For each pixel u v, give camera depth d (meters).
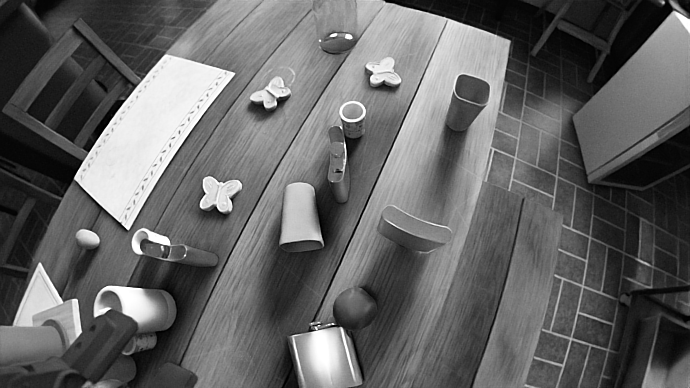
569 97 1.486
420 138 0.500
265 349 0.374
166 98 0.551
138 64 1.691
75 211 0.458
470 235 0.743
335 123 0.514
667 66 0.709
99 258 0.421
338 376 0.341
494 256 0.719
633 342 0.853
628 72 0.934
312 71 0.565
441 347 0.638
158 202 0.463
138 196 0.463
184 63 0.592
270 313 0.394
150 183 0.472
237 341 0.378
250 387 0.352
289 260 0.424
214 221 0.448
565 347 0.986
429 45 0.592
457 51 0.586
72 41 0.553
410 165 0.480
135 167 0.487
